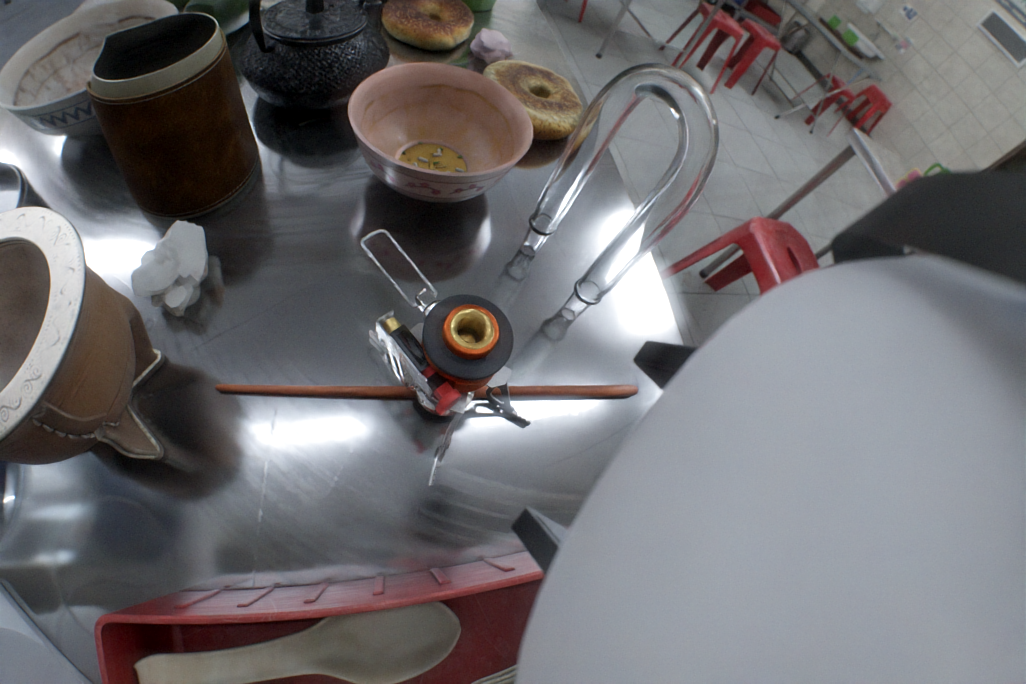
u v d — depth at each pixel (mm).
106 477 143
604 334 268
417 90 252
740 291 1507
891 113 3138
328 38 217
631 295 289
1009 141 2069
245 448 175
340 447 192
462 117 274
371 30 247
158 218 198
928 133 2815
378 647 155
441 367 146
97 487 139
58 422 88
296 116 259
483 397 222
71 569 119
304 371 199
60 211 172
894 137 3181
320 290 218
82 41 178
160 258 166
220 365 184
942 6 2205
